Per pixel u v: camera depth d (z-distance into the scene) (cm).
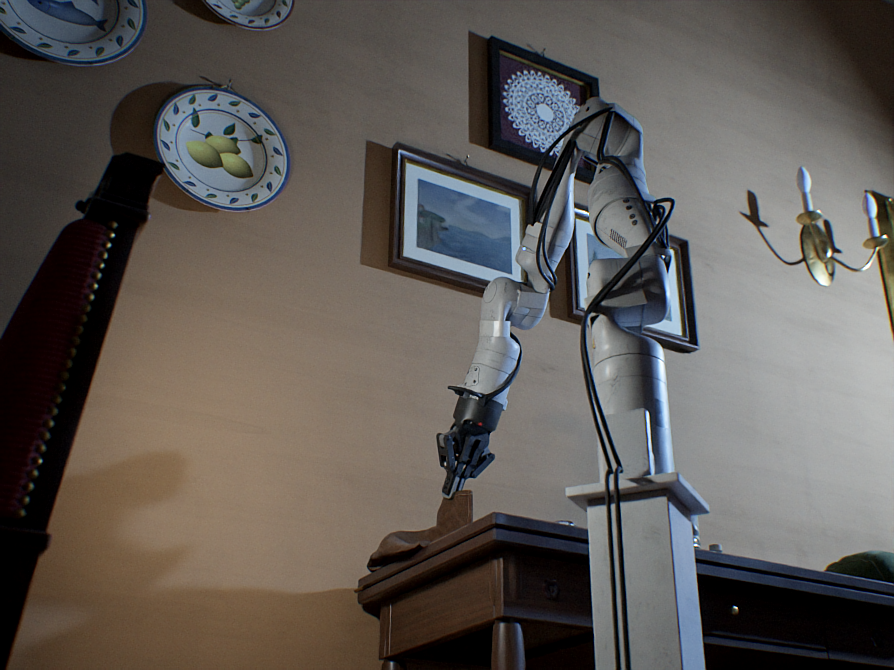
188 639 164.3
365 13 233.5
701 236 259.8
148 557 166.1
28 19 191.4
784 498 239.2
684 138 271.1
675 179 263.2
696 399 237.6
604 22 273.4
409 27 238.4
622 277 140.5
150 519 168.5
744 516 231.1
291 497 181.5
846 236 289.1
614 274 142.5
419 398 201.9
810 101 305.8
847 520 246.5
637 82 270.6
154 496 170.2
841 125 308.9
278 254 198.9
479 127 237.1
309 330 195.8
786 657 168.8
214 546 171.8
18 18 189.3
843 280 280.9
